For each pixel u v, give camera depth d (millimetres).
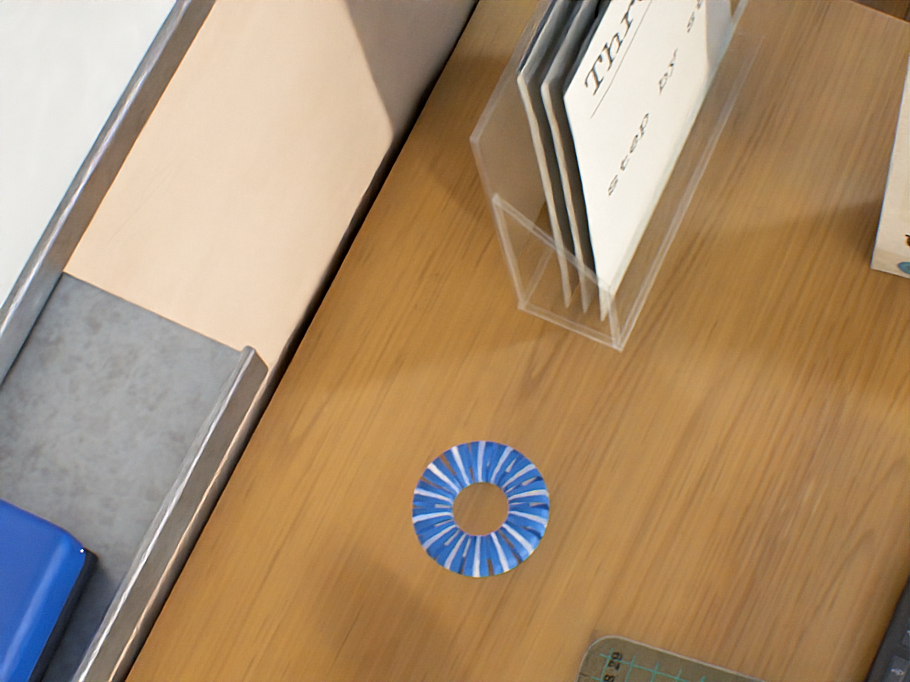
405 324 809
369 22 768
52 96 529
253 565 778
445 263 817
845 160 803
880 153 801
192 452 526
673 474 762
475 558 763
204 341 552
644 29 657
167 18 577
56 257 560
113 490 538
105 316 561
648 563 750
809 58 825
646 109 707
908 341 766
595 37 607
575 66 608
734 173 810
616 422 775
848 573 733
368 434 792
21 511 511
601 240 726
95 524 535
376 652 755
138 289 659
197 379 548
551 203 703
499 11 861
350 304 817
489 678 742
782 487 752
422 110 850
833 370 767
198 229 688
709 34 769
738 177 809
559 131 641
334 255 832
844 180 799
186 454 539
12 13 493
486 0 864
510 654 745
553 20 616
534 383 788
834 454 753
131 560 529
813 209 797
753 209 802
